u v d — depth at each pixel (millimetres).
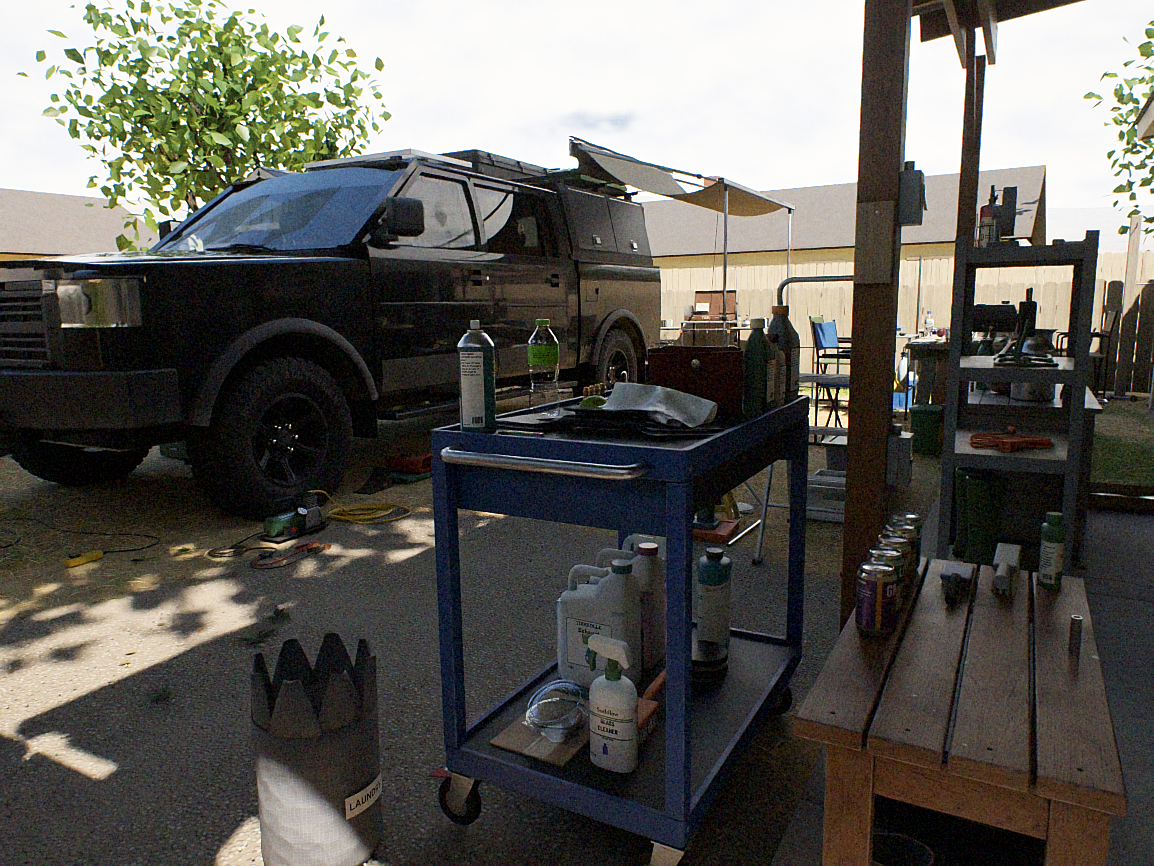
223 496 3773
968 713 1126
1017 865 1451
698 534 3474
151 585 3024
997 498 2957
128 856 1525
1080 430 2579
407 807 1664
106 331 3182
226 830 1599
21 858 1526
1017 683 1211
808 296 9833
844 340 7514
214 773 1795
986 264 3178
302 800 1404
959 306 2699
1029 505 3274
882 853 1295
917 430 5325
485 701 2099
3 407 3346
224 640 2513
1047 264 3077
